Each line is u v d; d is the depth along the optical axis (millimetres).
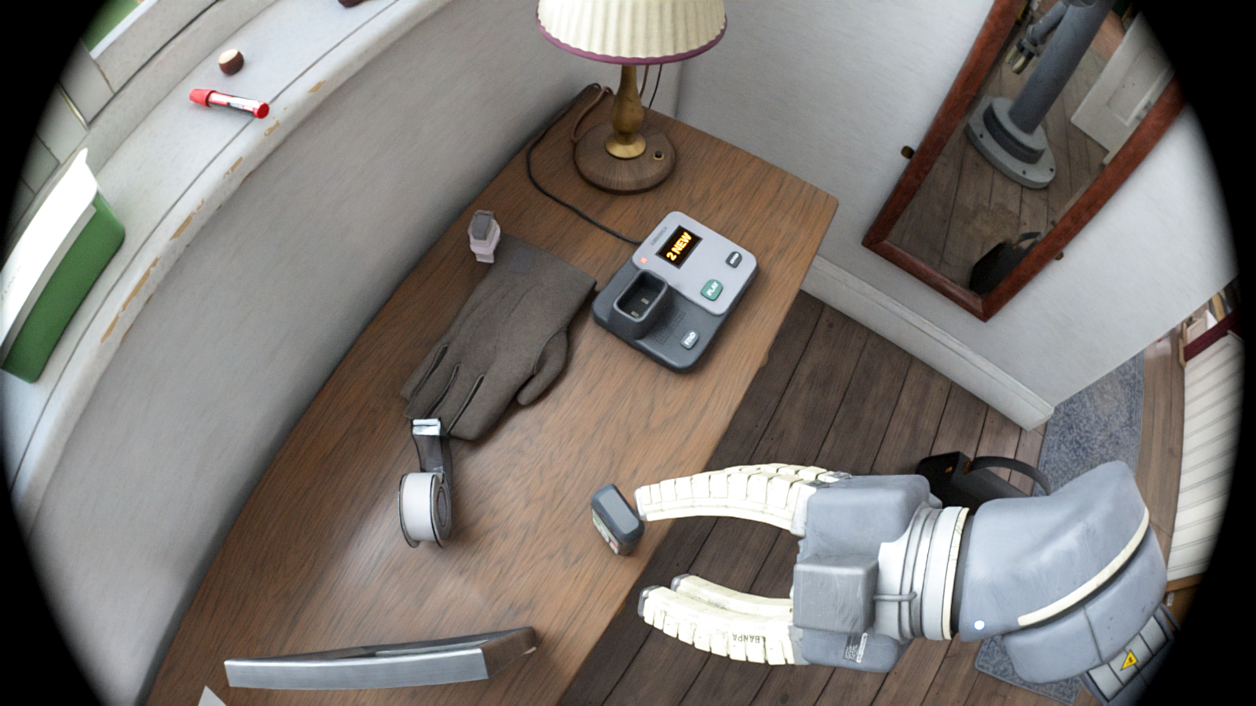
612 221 702
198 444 461
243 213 404
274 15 429
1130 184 687
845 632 205
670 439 593
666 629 302
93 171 340
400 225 635
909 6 754
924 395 1475
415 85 521
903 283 1353
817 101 1065
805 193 733
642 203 715
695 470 580
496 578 530
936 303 1330
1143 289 817
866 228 1284
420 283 662
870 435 1427
